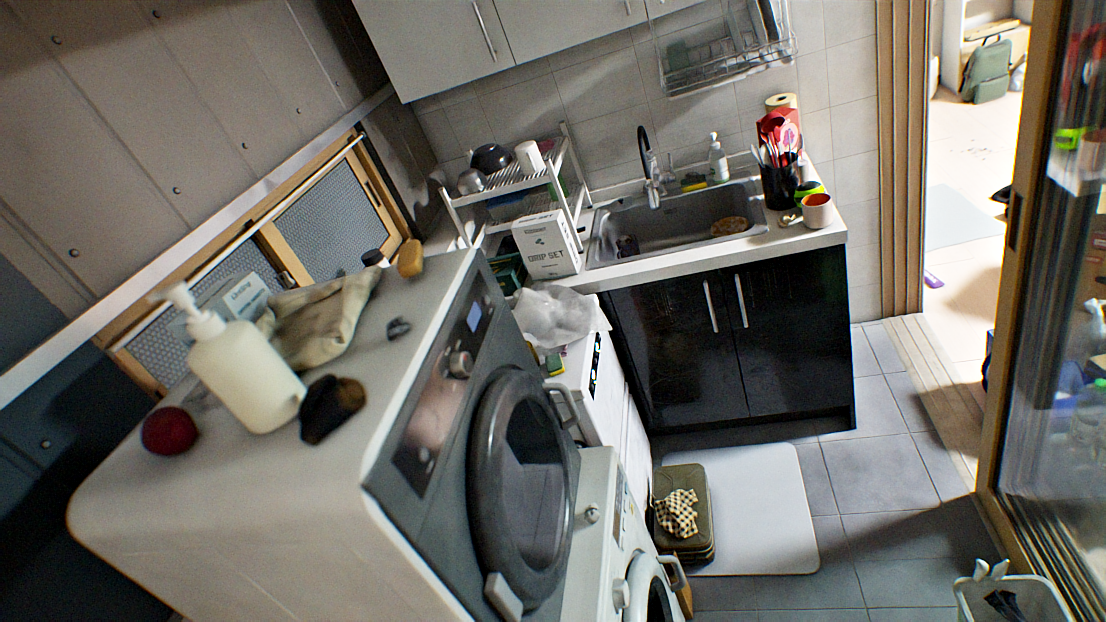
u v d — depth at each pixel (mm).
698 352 1959
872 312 2440
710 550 1782
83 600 882
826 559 1742
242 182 1328
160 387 1145
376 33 1731
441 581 670
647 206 2131
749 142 2066
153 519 654
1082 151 1029
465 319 831
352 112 1765
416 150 2141
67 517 707
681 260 1742
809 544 1786
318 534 609
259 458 636
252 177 1365
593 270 1869
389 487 600
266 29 1497
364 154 1868
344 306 818
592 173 2224
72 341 917
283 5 1579
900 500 1810
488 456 769
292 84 1554
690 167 2144
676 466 2006
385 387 666
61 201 956
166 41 1205
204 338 614
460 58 1742
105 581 915
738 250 1683
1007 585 1293
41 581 837
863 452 1984
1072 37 974
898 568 1656
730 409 2104
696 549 1772
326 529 600
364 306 862
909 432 1990
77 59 1024
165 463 693
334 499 576
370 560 628
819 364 1917
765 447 2122
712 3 1815
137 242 1066
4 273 863
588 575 1041
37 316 893
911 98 1909
